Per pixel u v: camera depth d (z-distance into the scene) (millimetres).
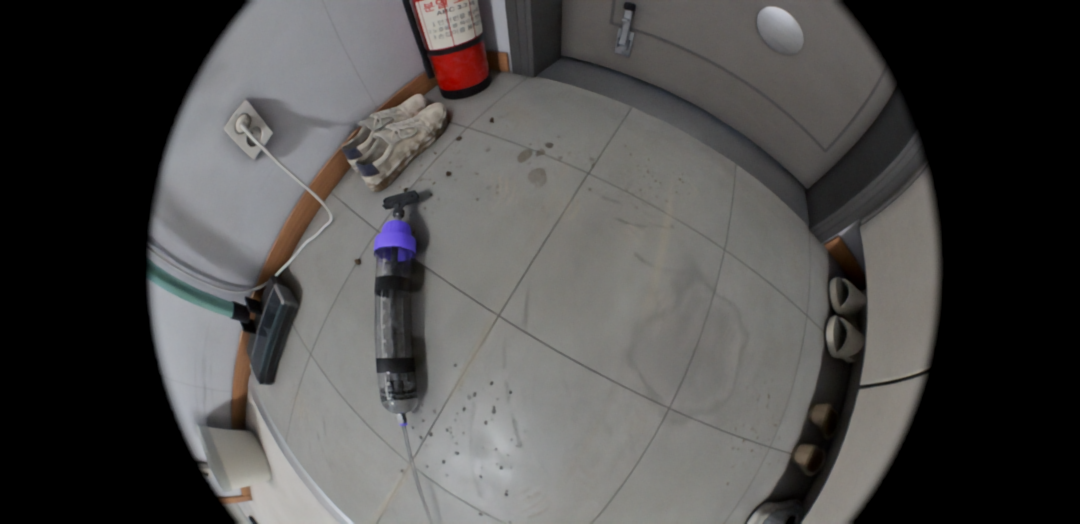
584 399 319
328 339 342
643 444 292
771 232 401
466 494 266
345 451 272
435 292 371
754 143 479
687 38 354
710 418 296
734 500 227
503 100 521
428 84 540
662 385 320
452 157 460
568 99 518
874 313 154
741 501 222
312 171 378
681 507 242
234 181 180
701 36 327
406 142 420
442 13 296
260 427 243
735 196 428
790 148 396
